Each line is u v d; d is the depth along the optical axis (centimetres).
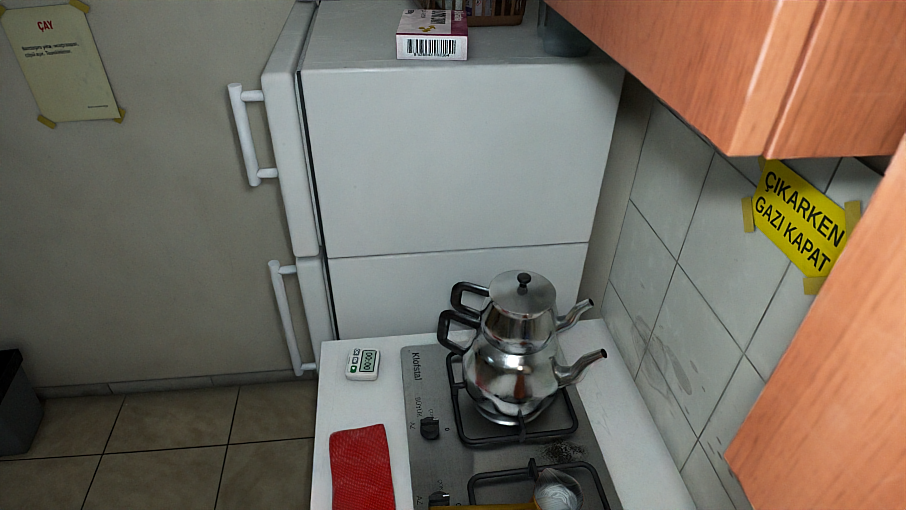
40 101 136.7
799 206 58.9
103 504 171.5
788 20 19.9
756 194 65.9
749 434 22.9
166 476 180.7
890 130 23.5
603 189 115.7
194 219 165.3
